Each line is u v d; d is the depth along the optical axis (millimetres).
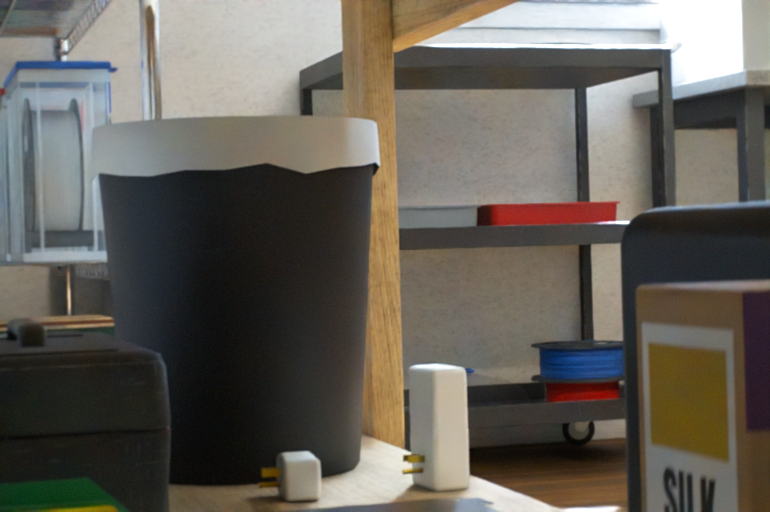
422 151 3489
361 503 1411
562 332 3578
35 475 1154
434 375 1458
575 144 3587
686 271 756
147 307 1552
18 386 1151
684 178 3660
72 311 3217
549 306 3569
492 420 3046
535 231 3070
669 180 3148
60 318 2439
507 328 3542
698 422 506
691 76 3456
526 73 3181
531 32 3558
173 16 3340
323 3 3428
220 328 1526
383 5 1892
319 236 1551
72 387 1161
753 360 479
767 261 690
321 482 1543
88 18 2859
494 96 3534
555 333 3573
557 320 3575
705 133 3675
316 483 1428
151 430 1256
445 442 1460
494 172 3534
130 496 1174
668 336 523
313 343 1554
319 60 3426
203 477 1541
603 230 3108
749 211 716
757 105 3197
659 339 529
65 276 3208
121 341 1316
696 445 507
